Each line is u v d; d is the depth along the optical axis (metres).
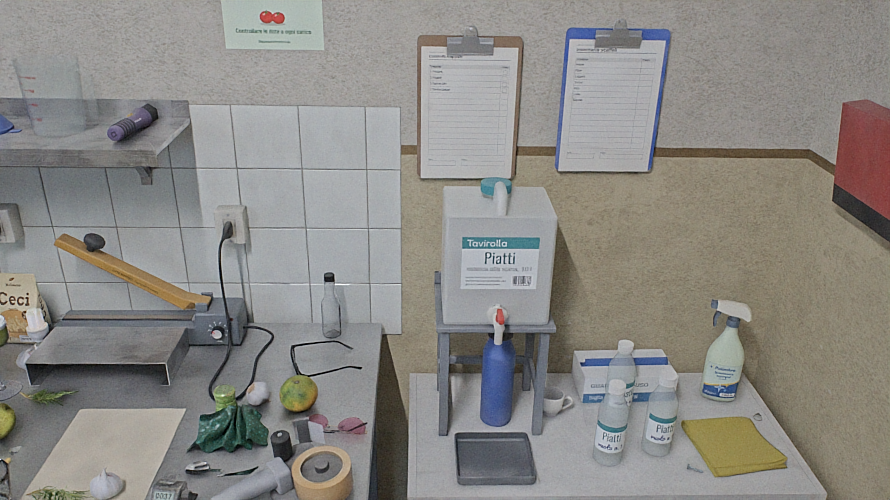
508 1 1.550
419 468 1.609
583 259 1.822
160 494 1.246
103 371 1.639
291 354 1.666
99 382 1.602
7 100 1.599
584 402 1.834
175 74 1.592
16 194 1.699
